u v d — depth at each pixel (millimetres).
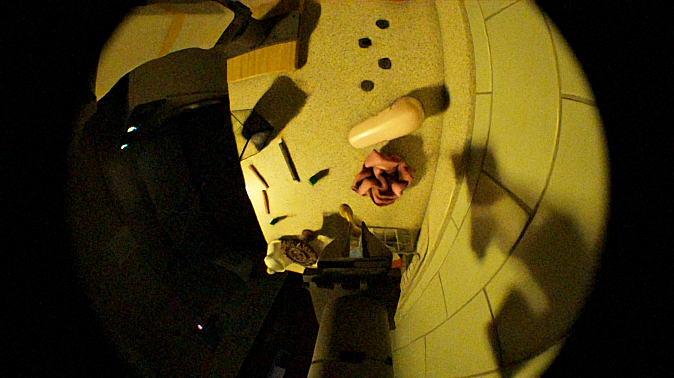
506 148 102
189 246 1655
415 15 151
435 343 159
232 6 89
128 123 240
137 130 401
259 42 202
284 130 321
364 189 311
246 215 1880
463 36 103
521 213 80
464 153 182
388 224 376
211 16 66
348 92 260
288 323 1181
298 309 1328
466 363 71
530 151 68
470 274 146
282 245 381
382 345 69
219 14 74
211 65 459
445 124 231
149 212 1057
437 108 234
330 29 201
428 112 242
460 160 189
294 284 1602
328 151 323
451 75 174
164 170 1268
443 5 102
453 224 221
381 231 390
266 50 224
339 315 94
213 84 515
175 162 1426
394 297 108
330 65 240
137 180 880
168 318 797
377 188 314
